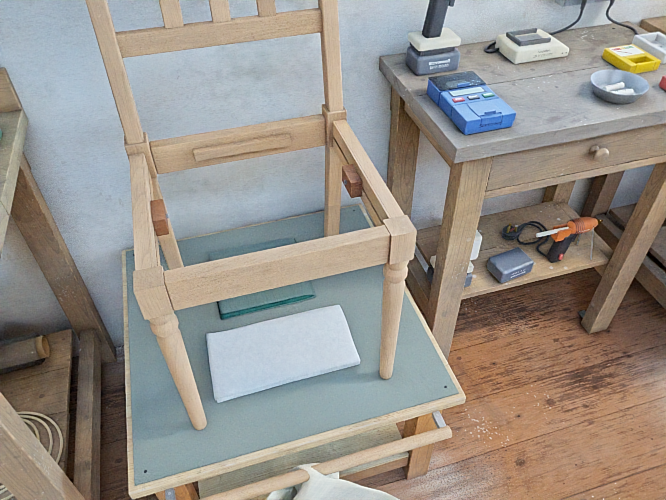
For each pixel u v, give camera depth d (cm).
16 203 128.4
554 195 183.4
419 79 127.5
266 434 110.9
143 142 106.1
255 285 87.7
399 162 154.1
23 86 117.6
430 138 130.4
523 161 119.0
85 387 147.0
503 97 121.1
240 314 133.0
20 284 151.3
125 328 131.4
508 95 121.7
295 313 133.9
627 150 126.6
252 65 129.4
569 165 124.2
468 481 146.0
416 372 121.3
